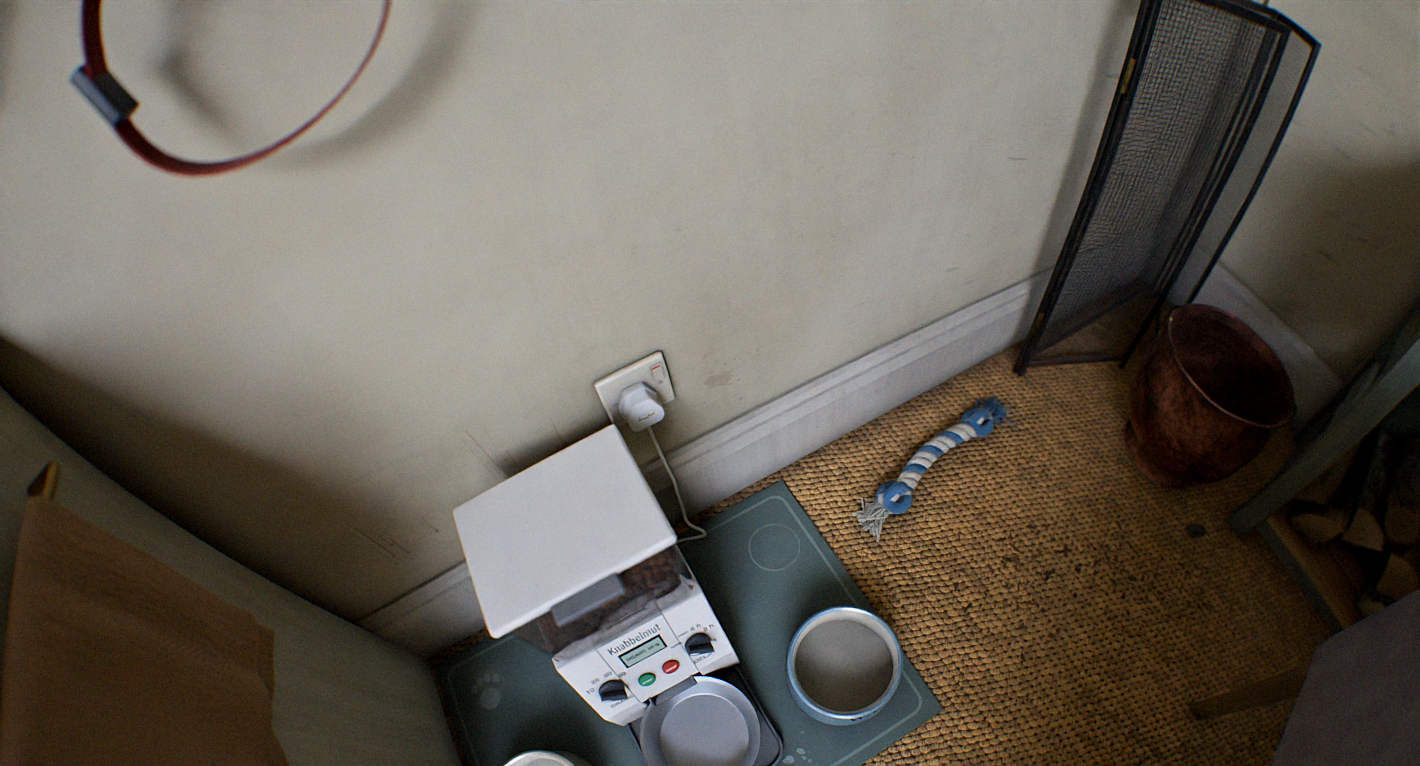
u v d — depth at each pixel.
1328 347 0.790
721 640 0.699
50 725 0.128
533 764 0.726
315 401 0.426
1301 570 0.711
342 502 0.528
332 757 0.467
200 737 0.256
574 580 0.487
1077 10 0.483
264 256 0.307
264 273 0.316
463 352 0.490
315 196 0.303
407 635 0.747
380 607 0.695
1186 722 0.686
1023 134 0.632
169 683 0.245
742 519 0.916
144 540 0.324
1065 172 0.740
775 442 0.887
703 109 0.426
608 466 0.545
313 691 0.496
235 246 0.285
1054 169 0.722
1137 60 0.479
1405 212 0.497
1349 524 0.636
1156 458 0.821
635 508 0.519
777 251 0.606
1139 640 0.762
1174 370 0.724
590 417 0.657
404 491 0.573
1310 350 0.833
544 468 0.549
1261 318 0.916
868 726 0.741
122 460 0.313
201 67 0.180
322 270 0.348
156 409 0.315
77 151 0.145
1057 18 0.485
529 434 0.622
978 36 0.474
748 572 0.870
